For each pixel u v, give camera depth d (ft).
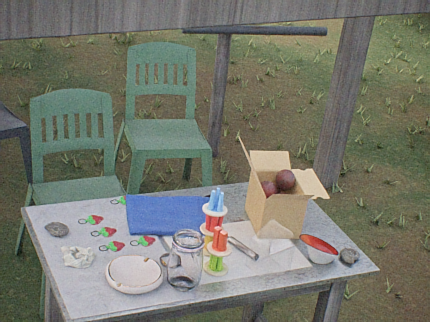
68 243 8.262
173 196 9.220
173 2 4.242
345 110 14.216
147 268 7.931
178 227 8.730
